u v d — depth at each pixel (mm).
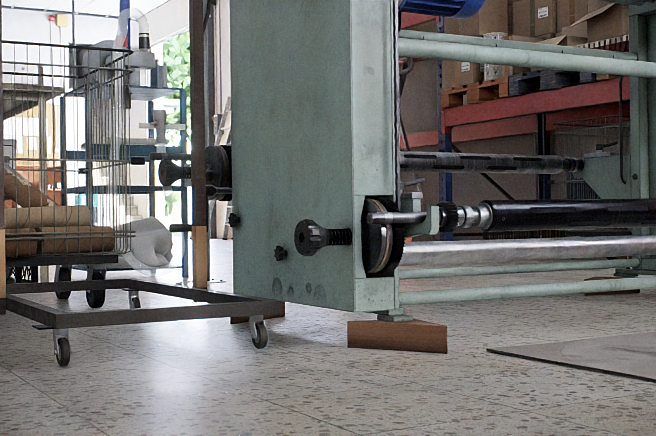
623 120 7298
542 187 8143
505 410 1481
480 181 8998
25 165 15796
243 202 2627
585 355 1990
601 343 2180
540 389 1654
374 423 1401
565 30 6724
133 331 2599
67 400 1613
